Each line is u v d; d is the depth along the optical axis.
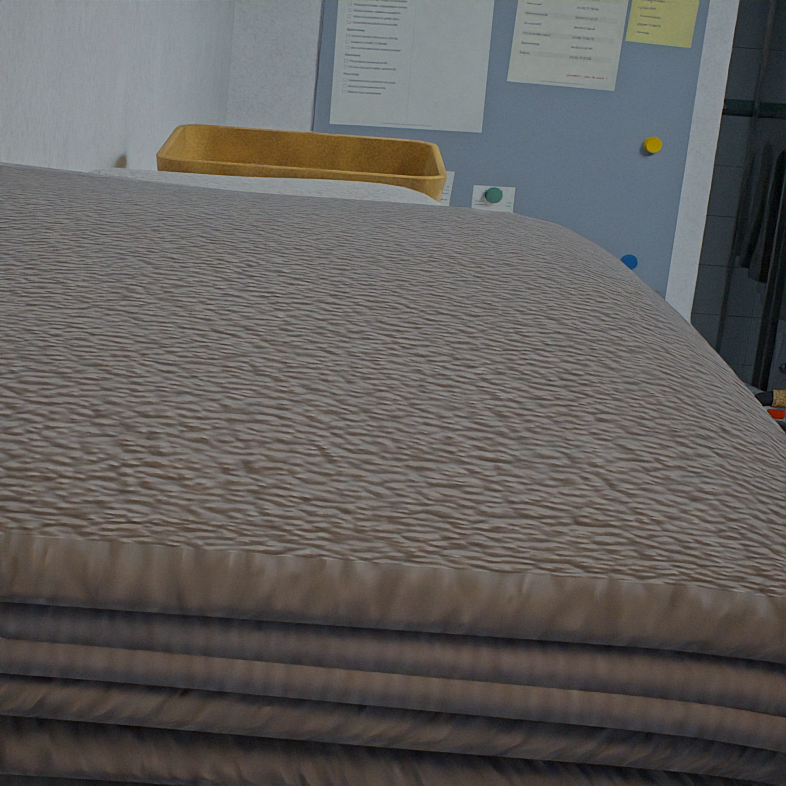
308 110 2.758
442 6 2.708
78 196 0.477
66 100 1.114
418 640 0.258
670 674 0.255
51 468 0.276
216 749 0.264
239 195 0.521
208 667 0.257
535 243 0.471
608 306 0.396
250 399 0.310
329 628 0.259
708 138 2.772
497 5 2.708
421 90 2.744
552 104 2.751
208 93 2.331
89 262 0.391
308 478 0.282
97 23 1.221
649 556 0.268
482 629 0.255
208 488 0.275
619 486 0.291
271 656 0.258
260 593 0.253
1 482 0.271
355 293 0.383
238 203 0.493
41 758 0.262
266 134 1.466
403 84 2.741
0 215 0.440
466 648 0.257
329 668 0.258
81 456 0.280
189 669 0.257
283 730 0.260
